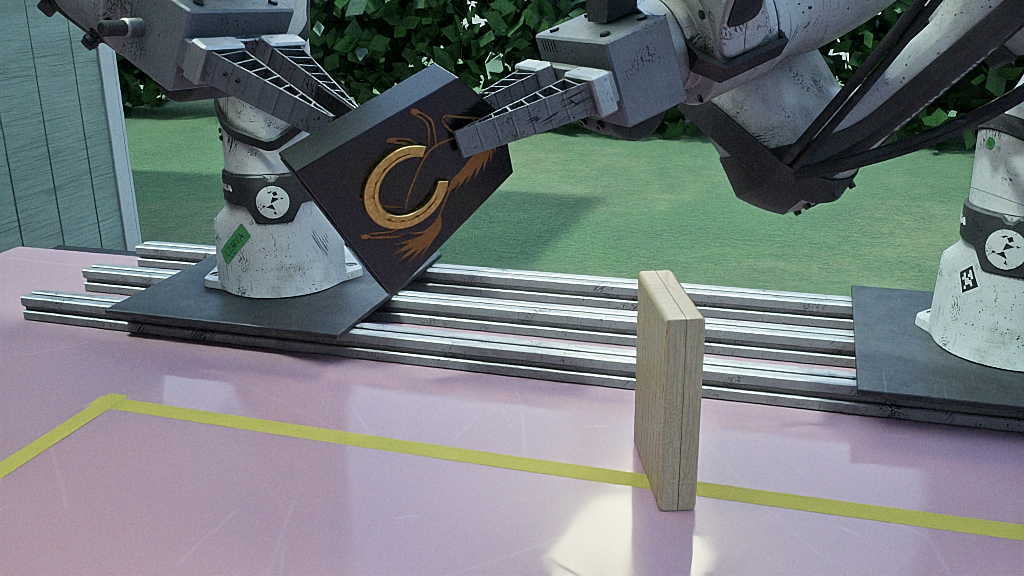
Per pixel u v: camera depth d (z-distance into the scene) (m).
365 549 0.692
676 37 0.550
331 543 0.699
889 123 0.619
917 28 0.556
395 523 0.723
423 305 1.102
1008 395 0.823
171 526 0.723
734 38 0.543
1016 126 0.831
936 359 0.900
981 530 0.695
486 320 1.089
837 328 1.075
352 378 0.975
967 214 0.892
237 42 0.550
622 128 0.562
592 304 1.155
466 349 0.977
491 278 1.185
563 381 0.956
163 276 1.206
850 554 0.672
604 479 0.778
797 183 0.642
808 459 0.801
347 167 0.503
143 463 0.816
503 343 0.982
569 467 0.797
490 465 0.803
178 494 0.767
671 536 0.699
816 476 0.774
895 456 0.802
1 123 3.185
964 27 0.573
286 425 0.879
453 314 1.099
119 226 3.775
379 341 1.006
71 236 3.536
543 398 0.923
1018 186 0.839
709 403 0.905
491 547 0.691
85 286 1.248
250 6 0.567
